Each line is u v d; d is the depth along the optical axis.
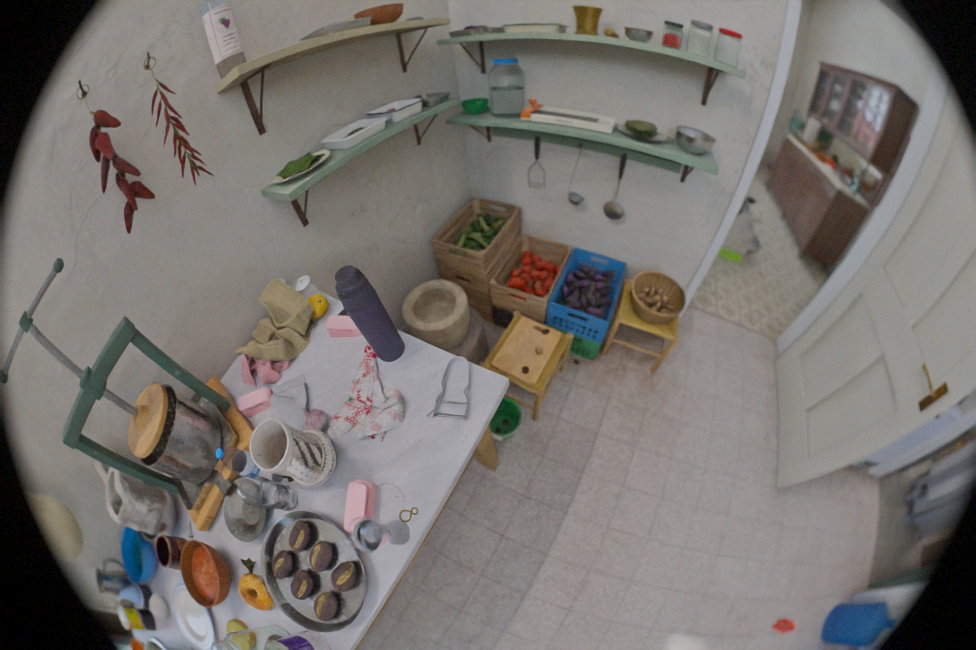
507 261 1.592
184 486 0.378
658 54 0.725
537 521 1.086
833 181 1.366
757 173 3.245
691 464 1.153
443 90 1.107
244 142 0.509
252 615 0.255
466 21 0.895
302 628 0.269
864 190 1.199
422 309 1.339
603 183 1.271
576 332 1.450
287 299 0.656
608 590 0.849
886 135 0.669
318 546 0.374
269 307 0.652
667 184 1.113
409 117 0.829
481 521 1.100
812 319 1.126
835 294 0.939
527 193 1.517
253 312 0.714
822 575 0.517
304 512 0.410
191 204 0.440
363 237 1.062
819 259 1.834
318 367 0.645
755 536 0.837
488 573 0.948
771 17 0.372
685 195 1.102
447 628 0.778
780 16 0.346
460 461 0.507
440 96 0.896
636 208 1.281
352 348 0.675
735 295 1.780
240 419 0.510
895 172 0.707
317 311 0.704
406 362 0.646
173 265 0.439
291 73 0.523
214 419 0.483
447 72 1.070
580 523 1.062
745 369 1.421
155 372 0.426
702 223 1.149
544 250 1.723
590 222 1.471
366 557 0.387
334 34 0.439
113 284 0.286
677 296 1.290
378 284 1.235
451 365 0.636
